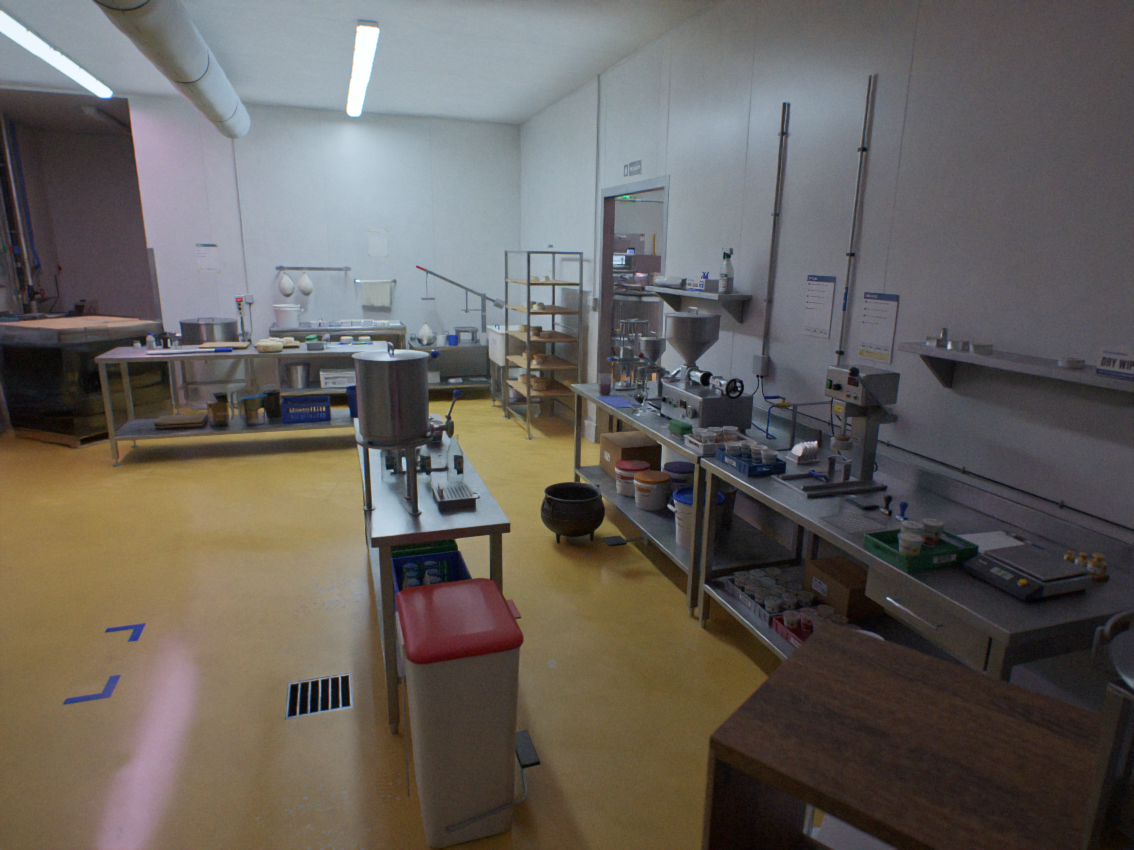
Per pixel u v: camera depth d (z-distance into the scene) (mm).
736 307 4105
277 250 7948
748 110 3948
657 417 3992
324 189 7956
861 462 2860
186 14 3767
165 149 7378
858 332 3234
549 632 3324
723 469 3048
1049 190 2339
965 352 2491
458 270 8650
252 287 7956
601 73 5934
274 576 3836
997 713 1251
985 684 1336
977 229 2607
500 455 6180
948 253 2736
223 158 7566
